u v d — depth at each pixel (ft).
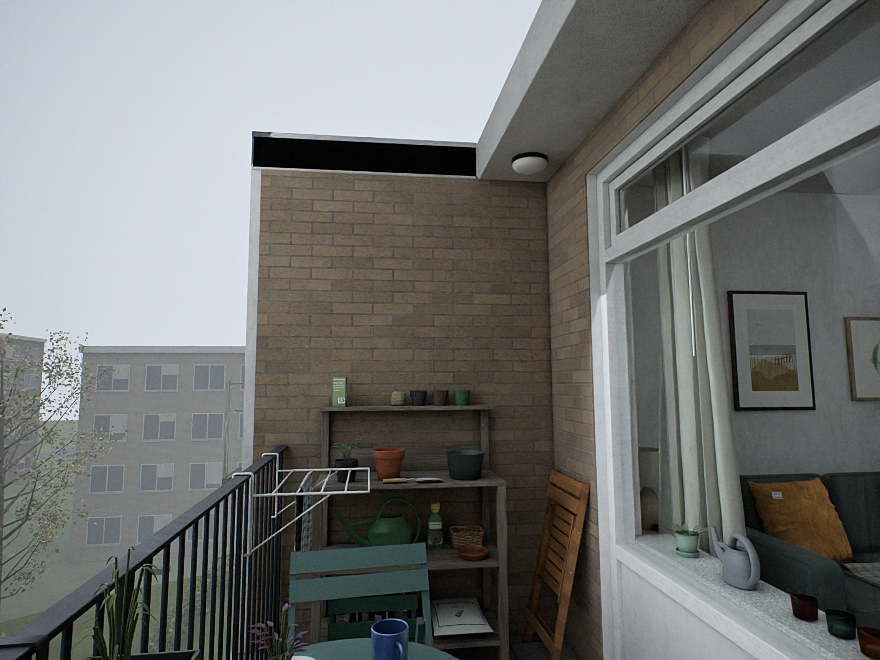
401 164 10.075
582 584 8.494
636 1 5.463
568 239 9.199
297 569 5.378
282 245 9.620
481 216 10.137
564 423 9.317
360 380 9.547
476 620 8.305
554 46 6.182
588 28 5.872
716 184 5.748
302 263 9.632
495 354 9.898
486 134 9.508
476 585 9.433
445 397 9.346
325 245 9.716
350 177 9.901
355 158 9.977
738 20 5.000
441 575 9.377
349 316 9.638
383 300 9.744
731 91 5.527
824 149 4.266
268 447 9.238
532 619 8.834
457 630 8.110
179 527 4.060
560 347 9.540
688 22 5.784
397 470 8.482
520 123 8.014
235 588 6.033
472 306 9.937
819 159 4.400
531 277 10.136
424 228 9.976
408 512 9.416
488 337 9.915
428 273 9.898
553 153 9.074
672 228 6.382
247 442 9.229
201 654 4.775
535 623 8.679
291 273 9.589
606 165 8.170
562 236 9.486
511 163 9.479
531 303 10.084
